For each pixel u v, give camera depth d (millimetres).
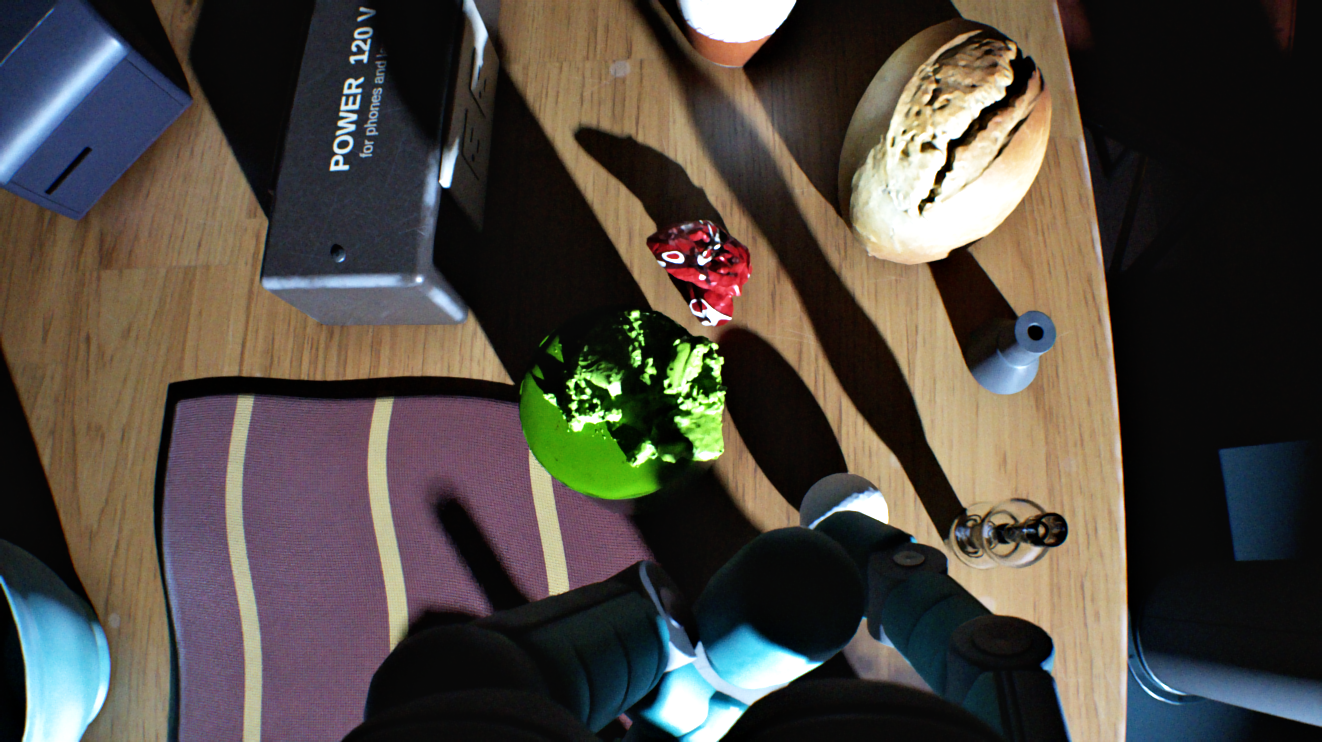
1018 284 435
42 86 393
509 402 440
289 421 448
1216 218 1361
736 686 152
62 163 433
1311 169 1365
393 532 431
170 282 479
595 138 474
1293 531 949
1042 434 416
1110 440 411
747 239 453
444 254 408
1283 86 731
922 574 187
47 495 455
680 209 460
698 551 418
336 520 435
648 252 456
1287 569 699
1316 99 1397
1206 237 1355
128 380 467
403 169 393
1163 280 1345
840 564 138
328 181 396
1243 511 963
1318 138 1378
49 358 476
